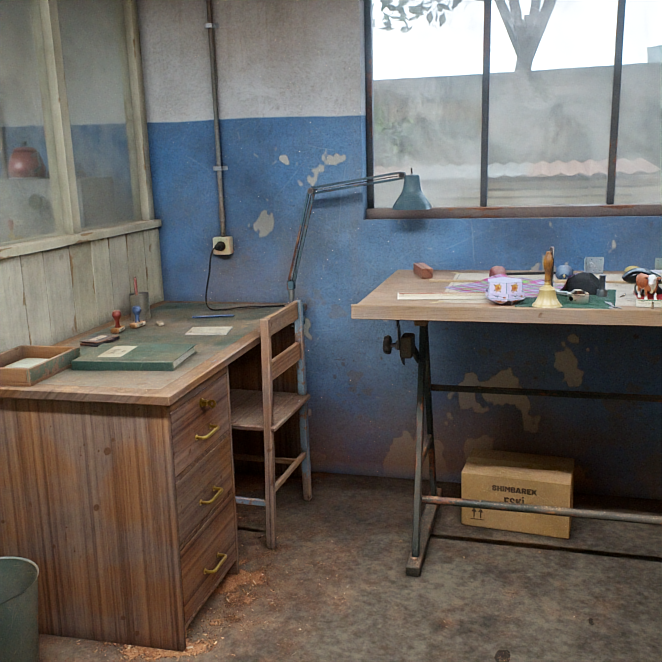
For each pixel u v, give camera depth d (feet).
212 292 11.302
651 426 10.171
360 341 10.902
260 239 10.944
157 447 7.073
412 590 8.374
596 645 7.421
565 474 9.474
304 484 10.503
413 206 9.666
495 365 10.501
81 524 7.460
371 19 10.263
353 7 9.965
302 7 10.122
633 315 7.147
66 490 7.419
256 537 9.609
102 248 9.866
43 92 9.045
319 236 10.721
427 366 9.285
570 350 10.212
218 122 10.679
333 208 10.587
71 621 7.733
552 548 9.169
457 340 10.556
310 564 8.948
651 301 7.362
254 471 11.503
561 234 9.929
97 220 10.812
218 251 10.973
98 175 11.348
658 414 10.117
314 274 10.857
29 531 7.627
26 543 7.666
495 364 10.498
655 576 8.557
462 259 10.304
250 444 11.423
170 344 8.306
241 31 10.383
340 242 10.666
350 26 10.023
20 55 11.243
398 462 11.150
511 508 8.689
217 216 11.029
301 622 7.872
